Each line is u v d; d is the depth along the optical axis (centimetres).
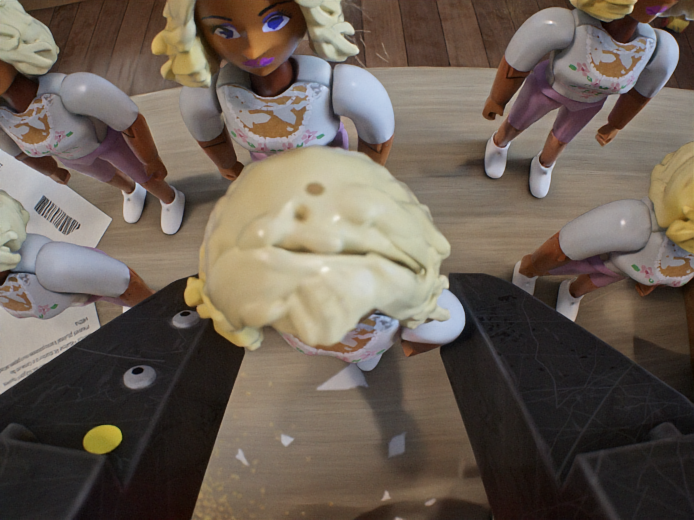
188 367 7.4
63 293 9.3
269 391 16.7
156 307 9.2
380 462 16.0
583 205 17.9
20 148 11.3
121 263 10.1
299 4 6.4
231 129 9.9
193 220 18.4
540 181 17.6
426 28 111.3
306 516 15.6
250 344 6.0
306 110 9.1
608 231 8.3
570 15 9.1
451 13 112.5
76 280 8.6
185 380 7.2
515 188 18.2
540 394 6.4
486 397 7.9
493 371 7.6
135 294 10.7
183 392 7.0
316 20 6.6
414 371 16.7
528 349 7.7
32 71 8.0
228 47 6.9
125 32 117.0
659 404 5.9
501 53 108.9
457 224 17.9
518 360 7.4
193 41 6.4
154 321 8.6
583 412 5.9
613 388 6.4
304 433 16.3
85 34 118.5
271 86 8.6
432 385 16.6
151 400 6.2
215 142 11.5
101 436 5.3
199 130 10.4
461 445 16.0
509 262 17.5
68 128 10.2
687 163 6.2
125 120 11.0
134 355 7.4
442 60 108.6
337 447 16.2
